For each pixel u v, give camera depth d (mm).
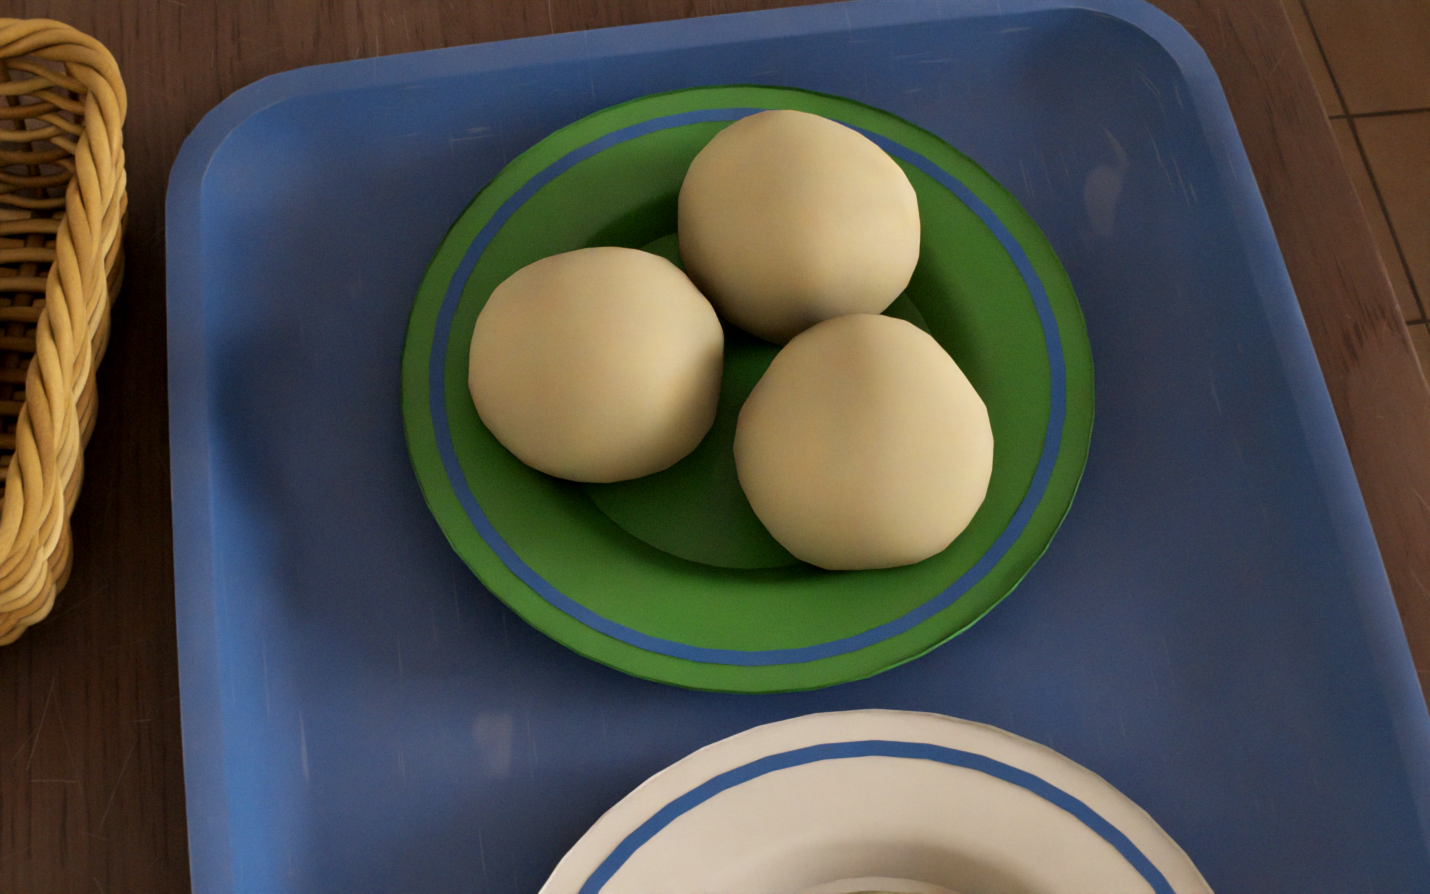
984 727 470
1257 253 534
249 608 493
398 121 564
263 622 495
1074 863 457
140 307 549
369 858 471
